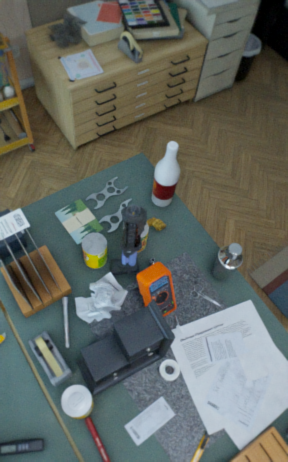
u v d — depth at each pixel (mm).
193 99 2708
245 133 2608
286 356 1120
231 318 1164
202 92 2673
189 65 2358
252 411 1034
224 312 1172
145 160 1443
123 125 2457
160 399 1035
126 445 973
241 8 2210
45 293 1117
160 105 2514
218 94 2783
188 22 2363
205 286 1210
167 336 894
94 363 959
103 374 947
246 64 2736
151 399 1033
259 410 1037
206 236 1301
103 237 1155
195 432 1000
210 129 2600
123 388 1043
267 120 2691
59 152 2400
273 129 2651
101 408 1013
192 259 1255
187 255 1259
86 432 981
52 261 1169
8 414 986
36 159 2359
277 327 1162
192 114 2658
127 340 899
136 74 2158
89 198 1334
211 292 1202
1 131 2340
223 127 2619
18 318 1114
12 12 2193
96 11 2210
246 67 2766
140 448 972
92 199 1339
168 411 1021
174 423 1008
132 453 965
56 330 1107
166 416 1014
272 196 2361
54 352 1041
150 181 1397
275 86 2885
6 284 1162
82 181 1374
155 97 2418
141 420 1005
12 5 2159
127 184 1382
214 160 2468
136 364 1058
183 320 1150
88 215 1301
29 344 1047
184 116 2642
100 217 1306
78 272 1201
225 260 1107
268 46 3138
